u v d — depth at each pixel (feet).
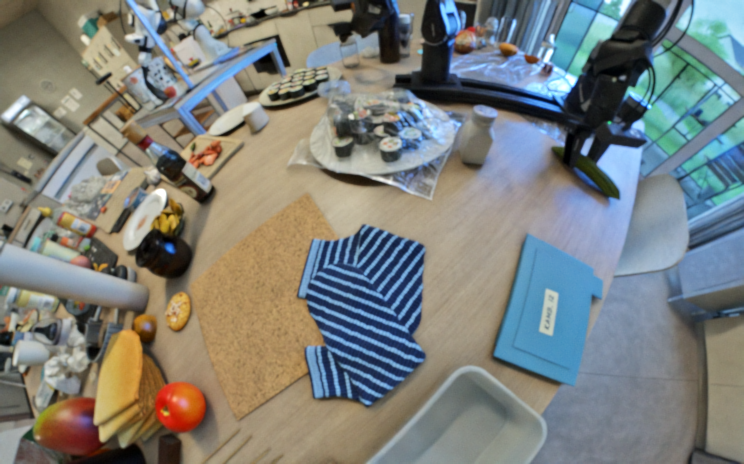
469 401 0.686
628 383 2.690
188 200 1.051
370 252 0.848
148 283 0.840
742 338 1.636
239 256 0.878
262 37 3.946
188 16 1.430
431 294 0.823
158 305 0.795
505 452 0.609
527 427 0.639
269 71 5.199
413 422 0.664
